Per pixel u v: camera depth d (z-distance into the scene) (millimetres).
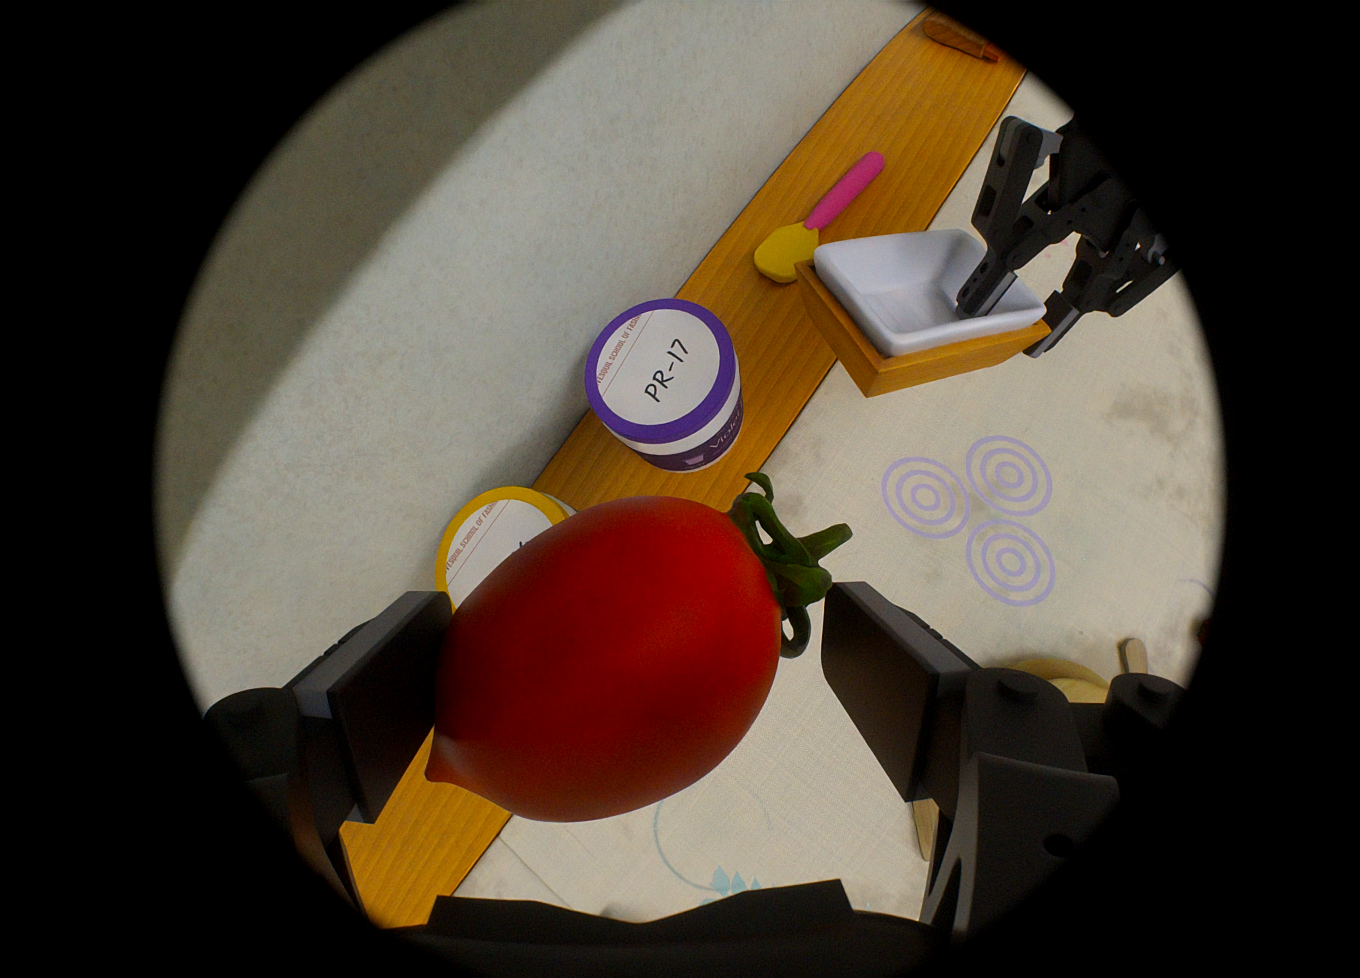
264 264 172
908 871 289
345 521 283
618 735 64
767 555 101
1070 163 182
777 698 338
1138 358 337
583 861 335
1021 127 177
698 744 70
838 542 106
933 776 59
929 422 363
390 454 286
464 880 349
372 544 312
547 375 368
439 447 318
